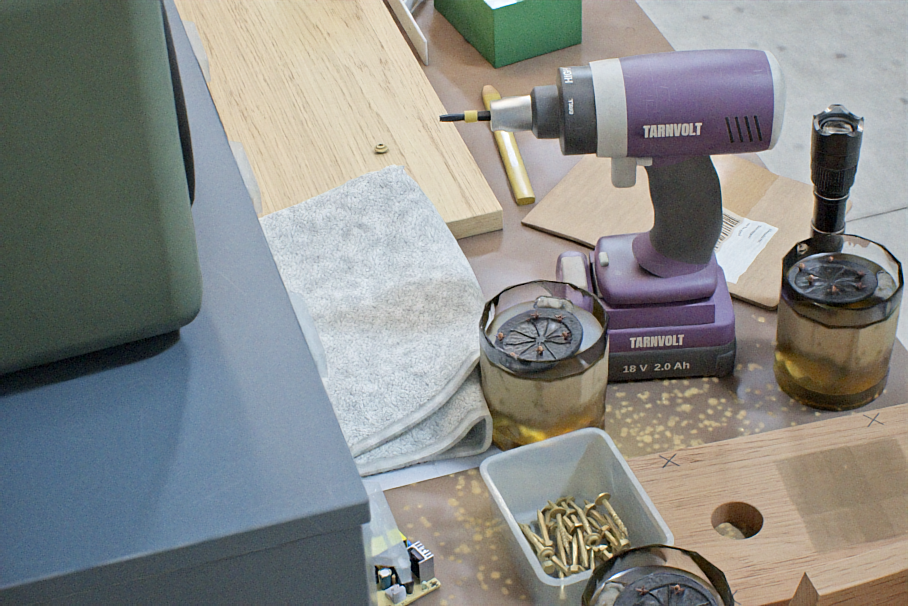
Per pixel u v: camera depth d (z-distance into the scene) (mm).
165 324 664
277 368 665
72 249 629
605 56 1582
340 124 1485
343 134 1474
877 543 1110
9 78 582
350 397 1218
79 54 585
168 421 645
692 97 1131
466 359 1212
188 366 667
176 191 633
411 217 1333
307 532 613
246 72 1552
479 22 1570
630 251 1246
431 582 1125
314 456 629
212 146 775
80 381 664
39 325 644
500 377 1170
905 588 952
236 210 739
